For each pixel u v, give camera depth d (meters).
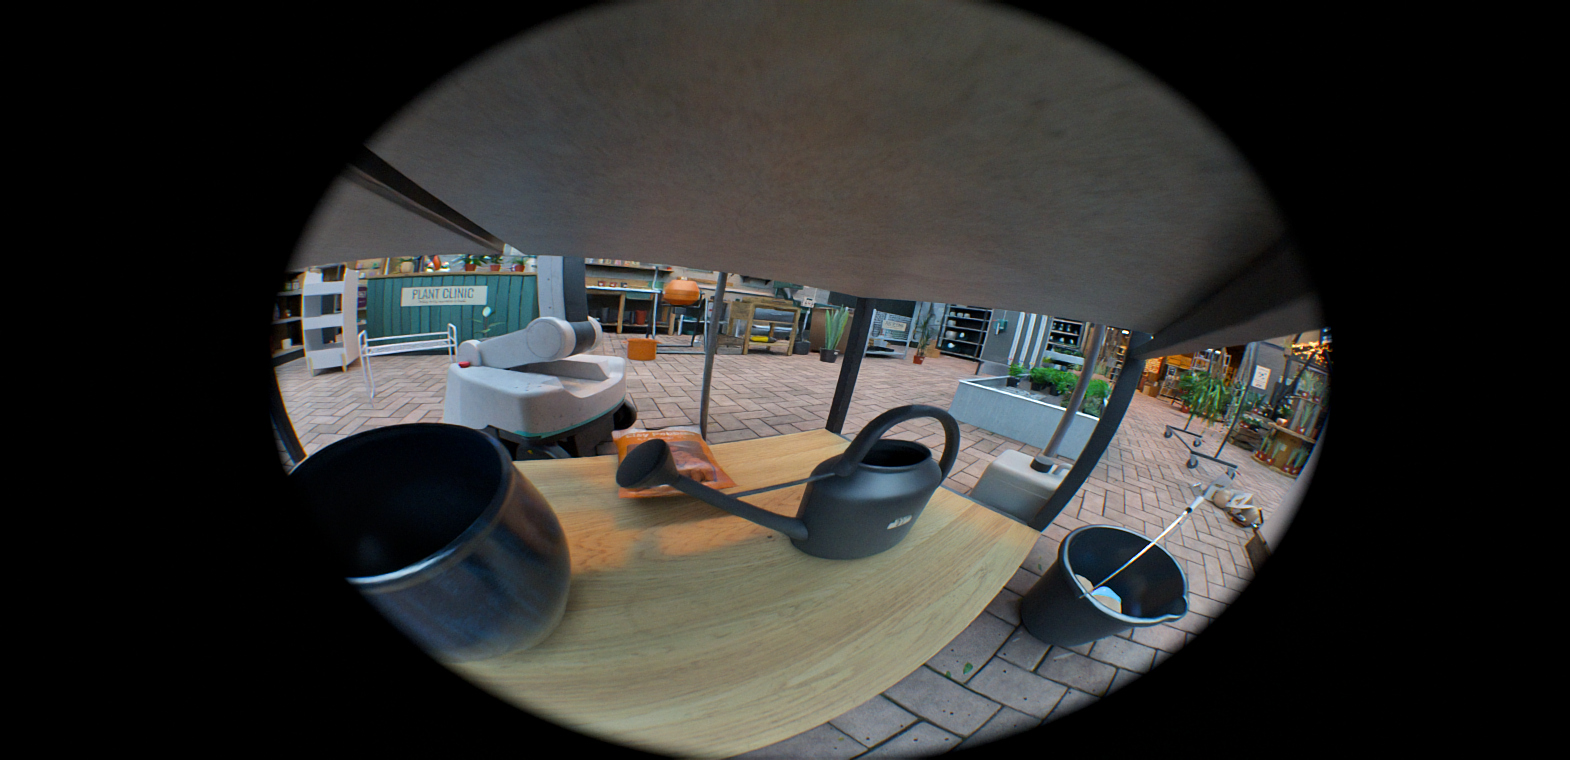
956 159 0.057
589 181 0.085
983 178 0.064
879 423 0.364
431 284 1.248
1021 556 0.352
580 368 0.862
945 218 0.108
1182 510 0.506
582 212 0.127
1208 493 0.512
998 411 1.536
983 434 1.515
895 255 0.196
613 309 4.411
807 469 0.679
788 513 0.494
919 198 0.092
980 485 0.621
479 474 0.237
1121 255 0.080
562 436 0.608
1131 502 0.677
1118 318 0.202
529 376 0.612
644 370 2.076
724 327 5.717
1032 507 0.504
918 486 0.360
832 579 0.326
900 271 0.254
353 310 0.648
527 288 1.825
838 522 0.348
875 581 0.323
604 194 0.103
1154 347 0.171
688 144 0.063
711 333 0.707
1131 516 0.585
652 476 0.229
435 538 0.152
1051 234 0.090
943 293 0.342
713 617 0.228
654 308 2.762
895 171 0.074
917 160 0.063
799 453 0.763
